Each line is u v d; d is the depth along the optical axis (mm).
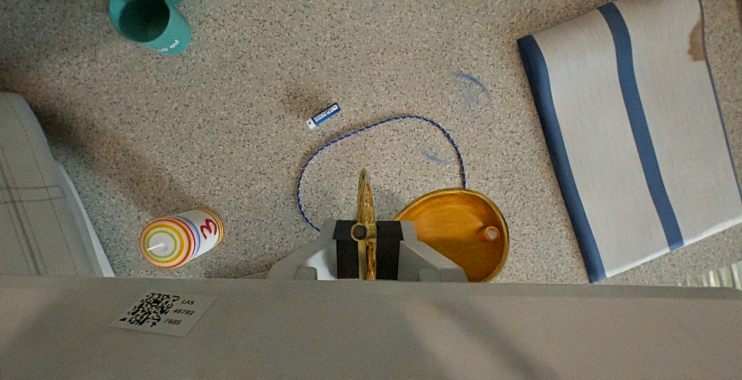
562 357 52
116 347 53
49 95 326
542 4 342
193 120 336
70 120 330
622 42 339
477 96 349
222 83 334
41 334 55
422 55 341
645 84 352
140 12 309
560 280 378
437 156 354
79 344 53
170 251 275
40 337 54
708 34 355
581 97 348
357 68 339
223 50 330
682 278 386
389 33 337
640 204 366
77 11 319
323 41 334
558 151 353
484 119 352
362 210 94
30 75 323
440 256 93
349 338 55
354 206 355
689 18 341
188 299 63
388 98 344
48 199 247
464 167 357
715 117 362
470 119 352
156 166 339
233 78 334
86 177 336
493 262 167
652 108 355
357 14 333
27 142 247
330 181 351
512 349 54
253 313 60
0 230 209
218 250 352
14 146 237
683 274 386
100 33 322
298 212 353
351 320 59
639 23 338
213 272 355
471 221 175
